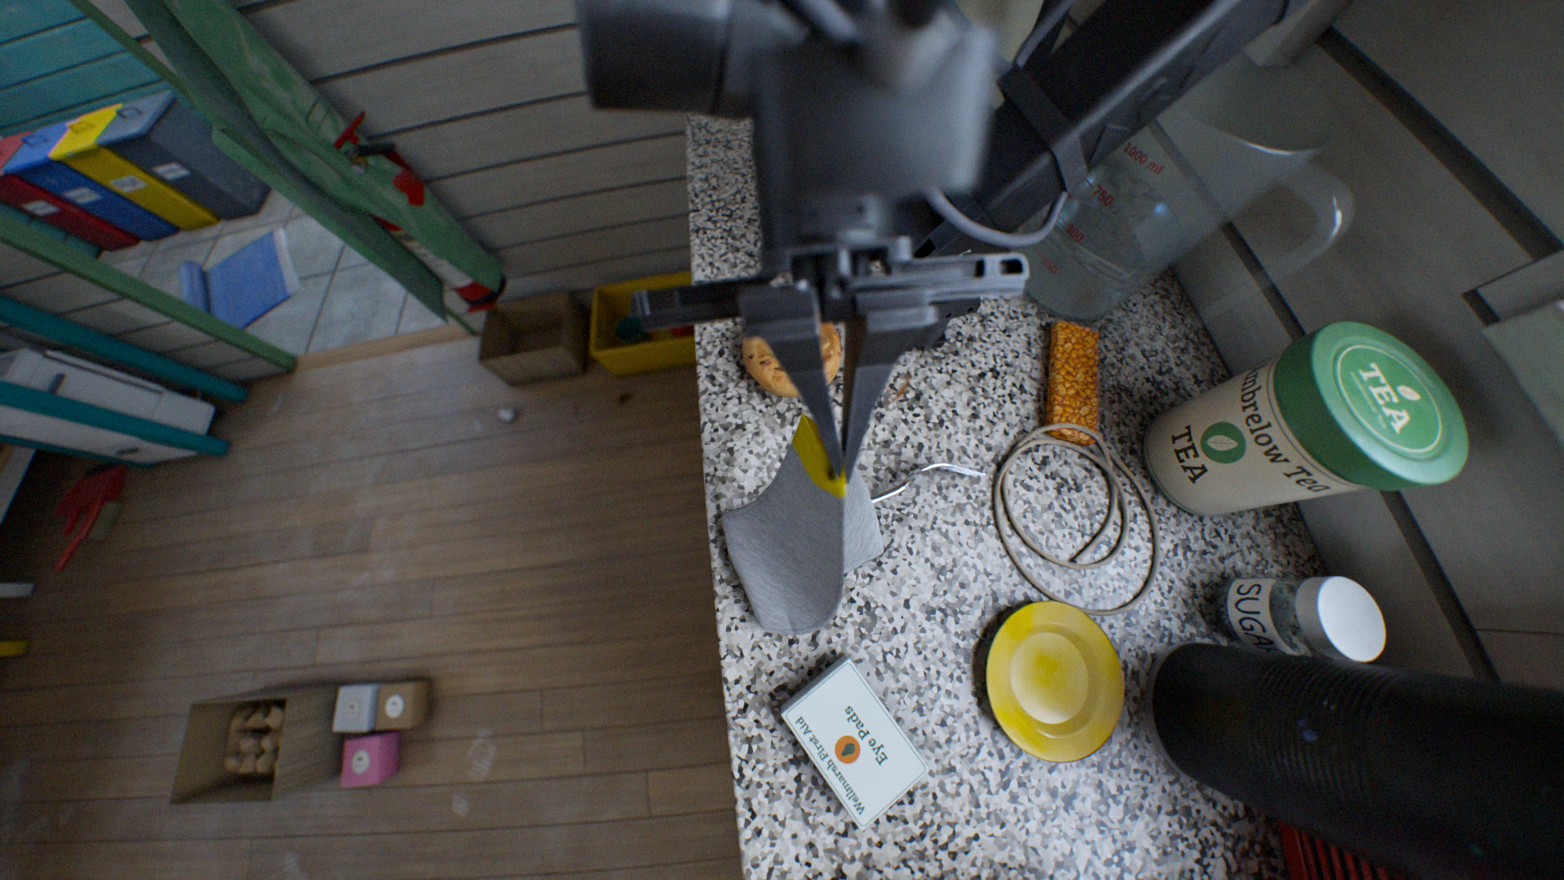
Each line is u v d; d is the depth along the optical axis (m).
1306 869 0.210
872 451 0.326
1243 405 0.236
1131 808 0.239
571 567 1.173
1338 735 0.155
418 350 1.442
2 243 0.760
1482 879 0.109
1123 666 0.268
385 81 0.691
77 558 1.193
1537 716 0.109
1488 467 0.198
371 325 1.492
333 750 0.981
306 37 0.602
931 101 0.061
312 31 0.597
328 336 1.483
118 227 1.671
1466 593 0.211
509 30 0.665
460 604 1.139
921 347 0.350
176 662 1.078
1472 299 0.197
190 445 1.212
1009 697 0.258
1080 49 0.171
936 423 0.333
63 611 1.130
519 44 0.688
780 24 0.108
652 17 0.095
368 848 0.927
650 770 0.998
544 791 0.979
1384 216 0.228
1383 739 0.140
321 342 1.475
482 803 0.968
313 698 0.958
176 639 1.101
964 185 0.071
